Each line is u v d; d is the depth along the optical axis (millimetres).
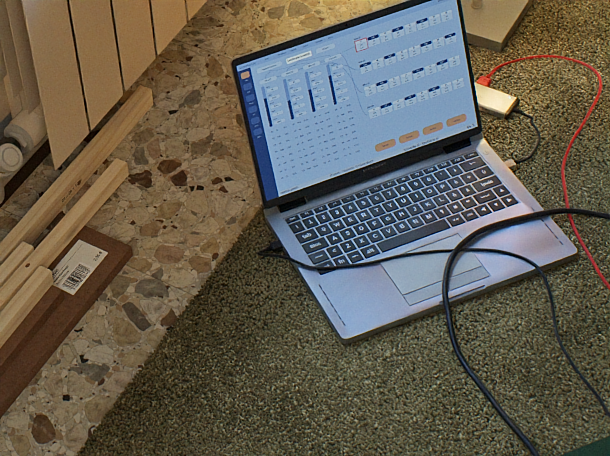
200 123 1944
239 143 1905
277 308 1675
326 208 1765
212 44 2063
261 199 1762
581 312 1613
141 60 1834
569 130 1825
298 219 1759
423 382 1571
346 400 1570
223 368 1623
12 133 1721
